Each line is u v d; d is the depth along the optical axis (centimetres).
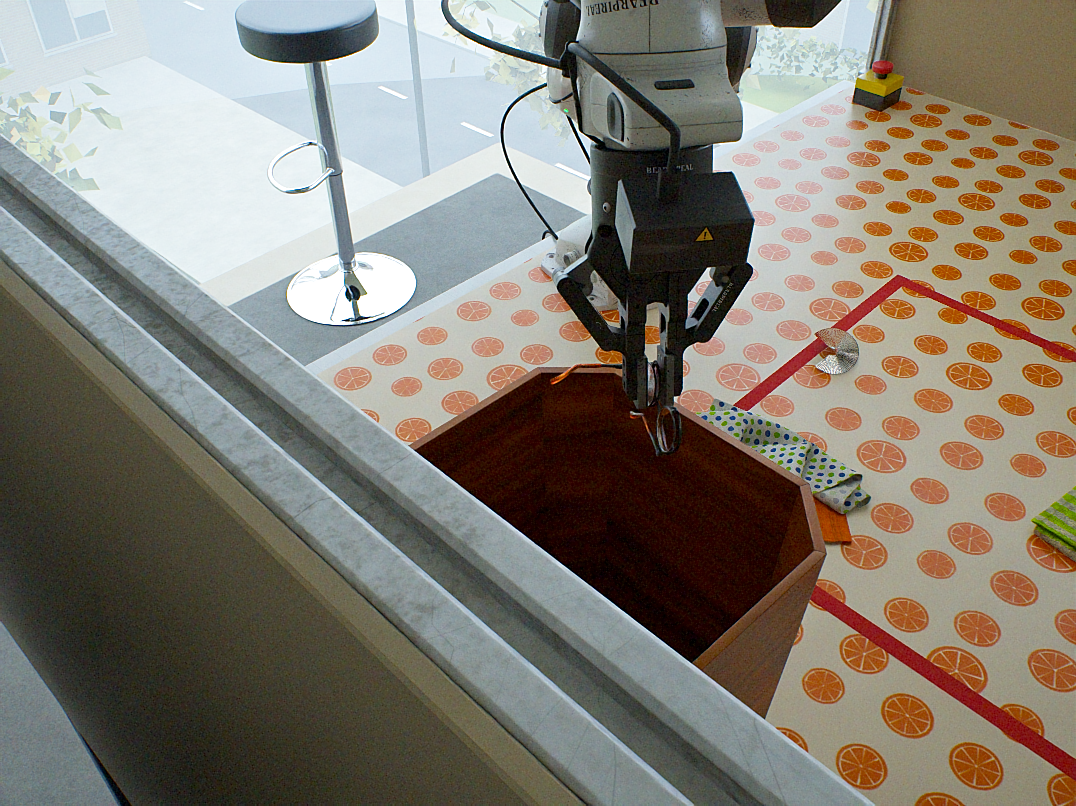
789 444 125.9
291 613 19.4
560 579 17.8
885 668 104.3
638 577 96.0
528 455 89.6
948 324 149.0
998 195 177.5
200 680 31.0
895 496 122.8
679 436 64.5
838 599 111.1
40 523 41.7
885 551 116.2
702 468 82.6
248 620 22.3
